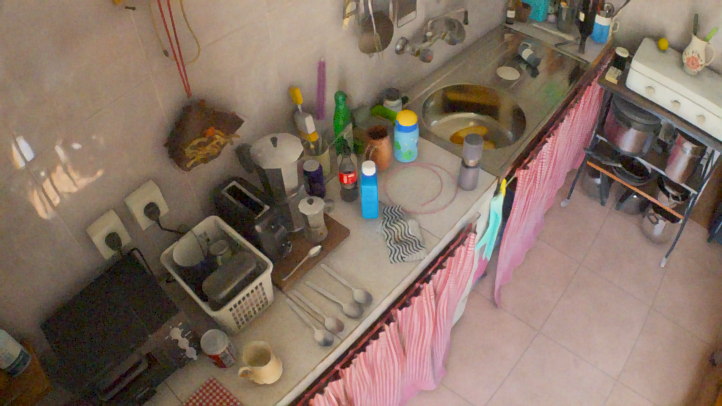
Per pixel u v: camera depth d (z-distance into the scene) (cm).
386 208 136.5
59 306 98.6
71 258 96.7
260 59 115.8
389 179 145.5
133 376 85.9
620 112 196.7
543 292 208.8
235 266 106.5
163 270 123.5
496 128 183.0
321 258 126.3
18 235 82.2
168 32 86.1
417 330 141.2
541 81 179.0
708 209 232.0
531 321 199.2
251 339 111.5
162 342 94.3
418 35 164.4
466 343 195.4
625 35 203.3
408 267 123.6
